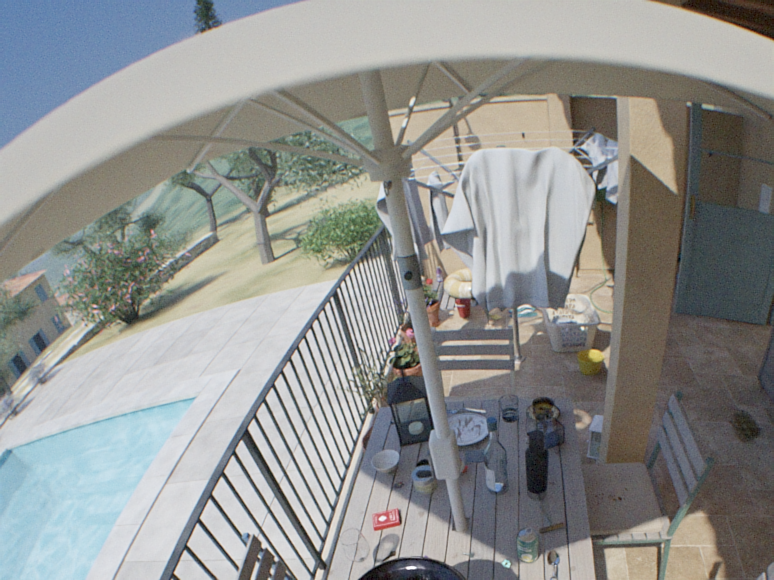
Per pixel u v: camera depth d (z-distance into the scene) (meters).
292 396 2.017
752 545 2.188
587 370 3.170
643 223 1.321
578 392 3.093
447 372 3.441
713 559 2.176
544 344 3.535
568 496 1.558
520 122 3.218
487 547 1.477
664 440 1.755
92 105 0.104
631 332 1.694
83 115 0.096
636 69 0.654
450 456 1.261
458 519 1.501
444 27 0.093
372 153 0.609
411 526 1.570
